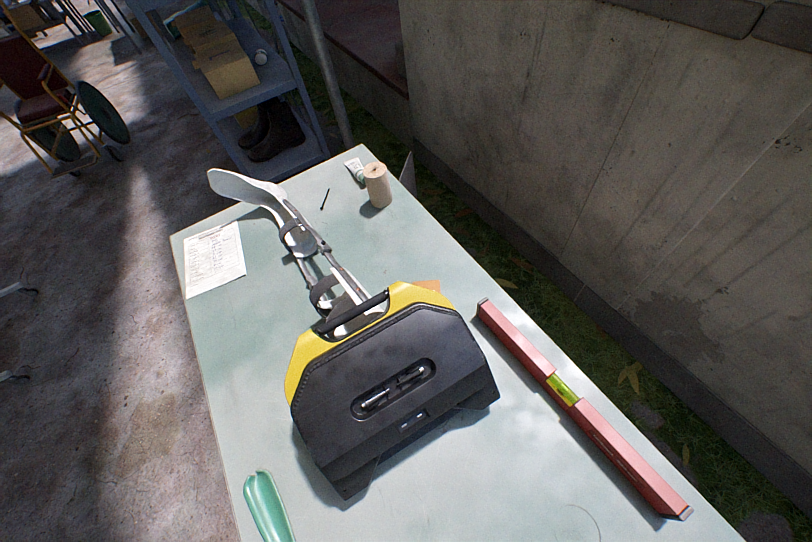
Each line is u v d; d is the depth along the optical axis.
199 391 1.453
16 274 2.019
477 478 0.509
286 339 0.683
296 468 0.548
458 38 1.244
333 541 0.489
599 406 0.541
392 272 0.741
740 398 0.982
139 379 1.522
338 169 0.966
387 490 0.515
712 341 0.966
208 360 0.679
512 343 0.578
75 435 1.416
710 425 1.129
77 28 4.655
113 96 3.254
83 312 1.785
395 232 0.804
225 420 0.607
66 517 1.245
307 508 0.516
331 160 0.994
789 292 0.739
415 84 1.682
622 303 1.201
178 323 1.665
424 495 0.505
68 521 1.237
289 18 3.048
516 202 1.450
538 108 1.086
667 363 1.155
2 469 1.376
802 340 0.765
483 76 1.231
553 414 0.543
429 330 0.474
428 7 1.301
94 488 1.289
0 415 1.513
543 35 0.940
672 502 0.426
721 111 0.679
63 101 2.233
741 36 0.593
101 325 1.721
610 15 0.769
